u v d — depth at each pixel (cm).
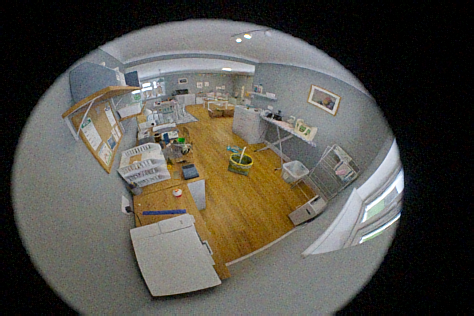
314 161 154.5
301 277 20.2
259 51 53.9
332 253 20.1
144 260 43.1
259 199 165.8
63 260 9.3
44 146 10.2
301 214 119.1
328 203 126.9
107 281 20.7
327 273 12.6
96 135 46.7
